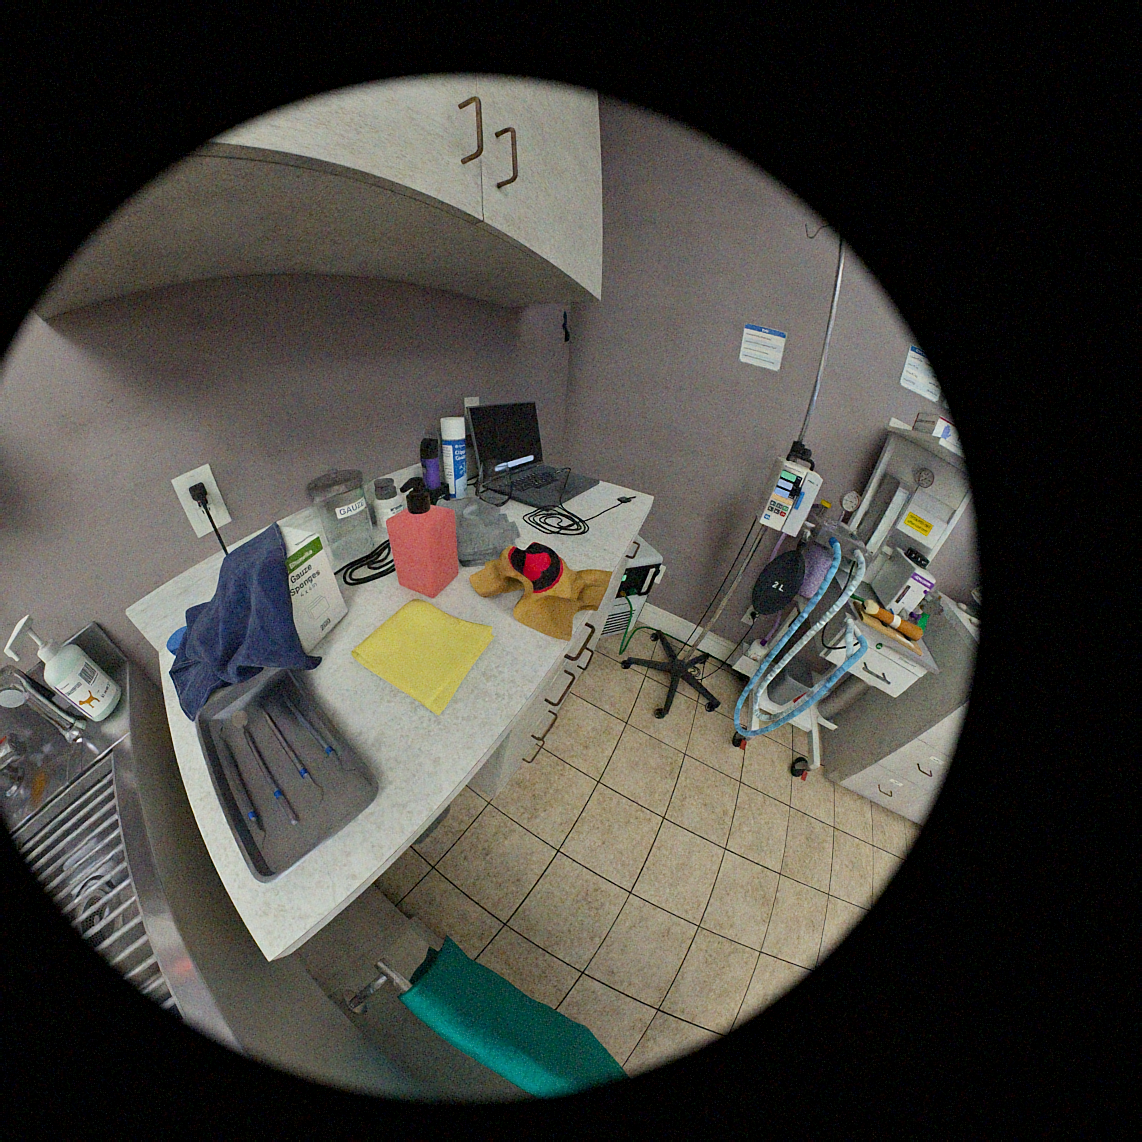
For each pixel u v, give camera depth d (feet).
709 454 3.081
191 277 0.633
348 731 0.982
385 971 0.609
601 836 2.589
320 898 0.536
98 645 0.926
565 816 2.842
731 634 4.009
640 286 2.362
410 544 1.374
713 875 1.889
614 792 2.980
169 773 0.884
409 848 2.636
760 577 2.295
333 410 1.664
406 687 1.095
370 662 1.171
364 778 0.841
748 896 1.536
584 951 1.612
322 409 1.603
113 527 0.904
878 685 1.403
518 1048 0.355
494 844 2.661
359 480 1.624
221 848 0.589
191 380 0.943
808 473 1.520
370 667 1.181
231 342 0.995
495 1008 0.597
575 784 3.137
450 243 0.965
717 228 1.304
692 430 3.076
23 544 0.517
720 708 3.599
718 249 1.476
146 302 0.568
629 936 1.638
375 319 1.524
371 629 1.387
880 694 1.778
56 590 0.706
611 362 3.266
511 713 1.030
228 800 0.692
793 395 1.915
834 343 1.227
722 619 4.034
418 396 2.121
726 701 3.668
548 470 3.049
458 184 0.579
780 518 1.885
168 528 1.159
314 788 0.801
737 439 2.711
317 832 0.688
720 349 2.245
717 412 2.717
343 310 1.340
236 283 0.828
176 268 0.517
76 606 0.814
